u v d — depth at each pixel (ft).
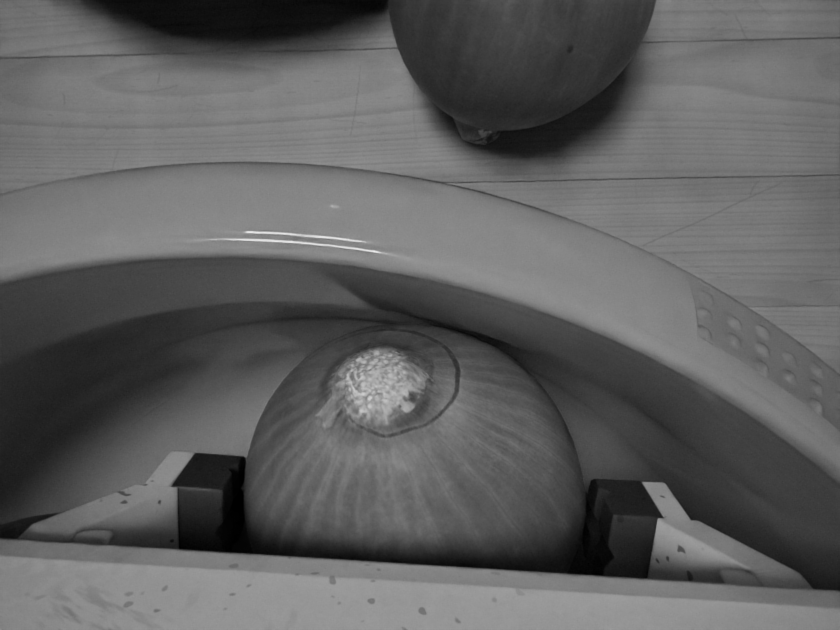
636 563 0.428
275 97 0.760
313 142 0.766
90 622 0.259
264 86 0.759
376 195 0.351
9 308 0.385
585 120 0.758
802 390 0.355
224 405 0.778
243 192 0.348
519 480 0.395
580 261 0.348
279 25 0.751
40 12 0.753
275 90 0.759
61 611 0.263
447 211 0.350
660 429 0.487
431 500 0.374
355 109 0.760
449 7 0.537
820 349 0.785
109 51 0.757
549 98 0.585
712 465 0.470
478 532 0.382
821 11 0.739
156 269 0.362
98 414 0.721
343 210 0.344
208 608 0.270
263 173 0.358
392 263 0.339
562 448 0.432
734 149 0.759
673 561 0.410
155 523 0.405
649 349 0.342
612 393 0.468
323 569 0.300
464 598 0.286
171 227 0.340
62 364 0.547
